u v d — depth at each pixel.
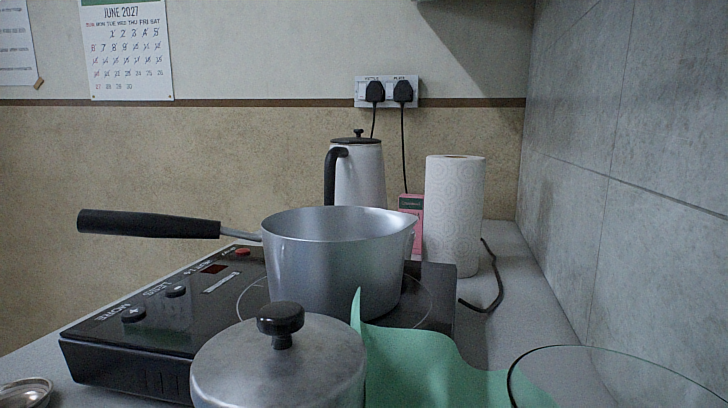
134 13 1.201
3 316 1.619
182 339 0.349
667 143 0.292
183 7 1.163
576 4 0.572
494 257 0.741
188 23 1.169
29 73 1.340
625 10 0.389
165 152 1.278
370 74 1.072
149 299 0.427
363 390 0.217
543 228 0.696
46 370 0.400
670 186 0.284
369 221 0.495
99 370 0.352
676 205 0.275
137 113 1.274
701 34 0.259
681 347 0.259
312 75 1.111
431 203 0.646
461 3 0.984
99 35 1.245
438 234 0.644
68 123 1.347
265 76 1.145
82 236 1.433
